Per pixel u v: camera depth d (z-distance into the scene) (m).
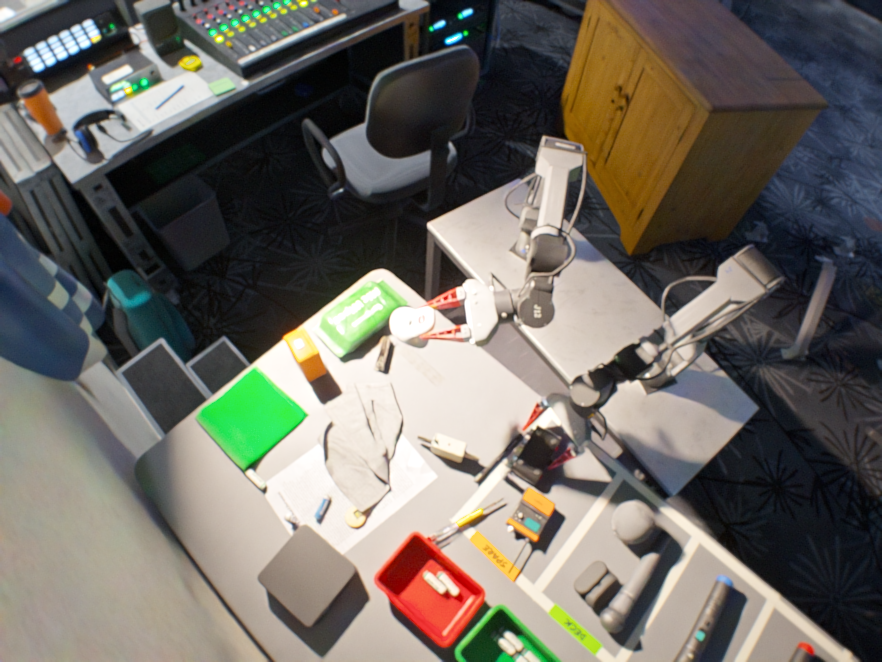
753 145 1.798
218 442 0.983
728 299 0.800
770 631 0.851
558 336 1.198
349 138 1.850
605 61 2.133
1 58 1.439
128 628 0.506
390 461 0.998
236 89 1.609
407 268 2.176
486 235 1.353
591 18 2.150
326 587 0.826
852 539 1.641
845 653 0.825
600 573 0.879
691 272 2.264
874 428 1.887
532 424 1.033
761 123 1.696
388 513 0.944
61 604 0.425
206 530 0.903
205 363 1.667
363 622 0.840
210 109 1.568
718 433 1.087
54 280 0.862
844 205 2.624
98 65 1.685
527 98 2.902
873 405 1.944
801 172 2.746
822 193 2.661
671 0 1.991
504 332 1.742
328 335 1.111
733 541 1.634
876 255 2.431
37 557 0.449
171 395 1.392
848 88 3.398
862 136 3.047
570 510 0.965
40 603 0.395
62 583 0.456
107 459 0.924
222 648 0.697
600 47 2.144
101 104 1.553
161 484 0.940
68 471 0.698
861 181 2.767
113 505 0.768
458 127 1.627
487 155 2.600
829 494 1.732
